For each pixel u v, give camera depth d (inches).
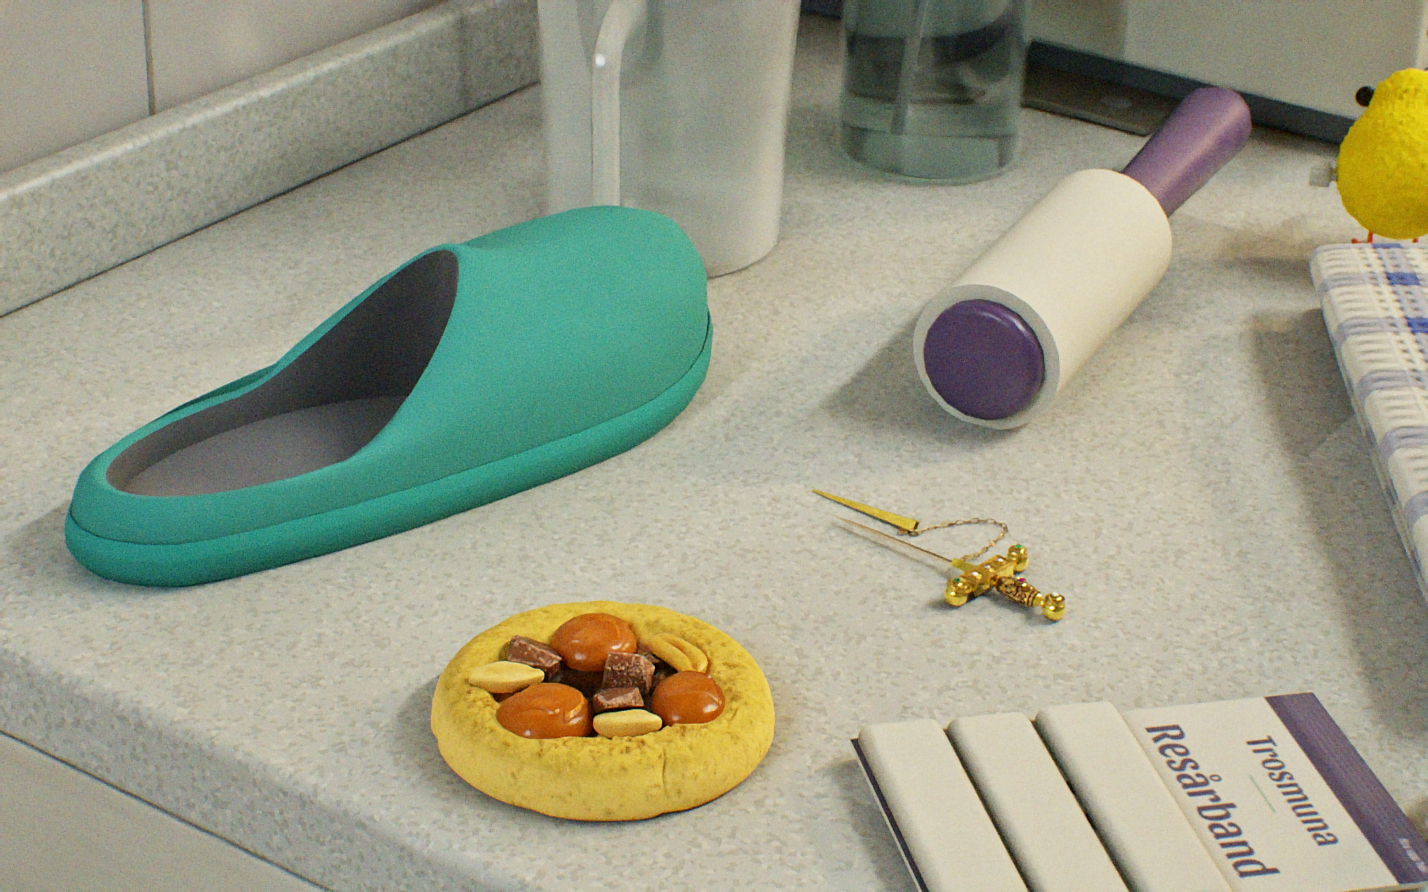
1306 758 25.18
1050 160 38.84
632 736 24.65
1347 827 24.23
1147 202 33.60
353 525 28.27
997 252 31.71
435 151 38.35
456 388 28.76
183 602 27.41
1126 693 26.51
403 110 38.35
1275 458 30.97
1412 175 34.46
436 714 25.22
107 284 34.05
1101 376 32.70
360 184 37.19
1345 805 24.53
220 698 25.89
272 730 25.44
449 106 39.19
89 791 26.63
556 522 29.11
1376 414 29.88
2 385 31.50
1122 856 23.55
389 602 27.54
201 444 29.12
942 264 35.47
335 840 24.66
